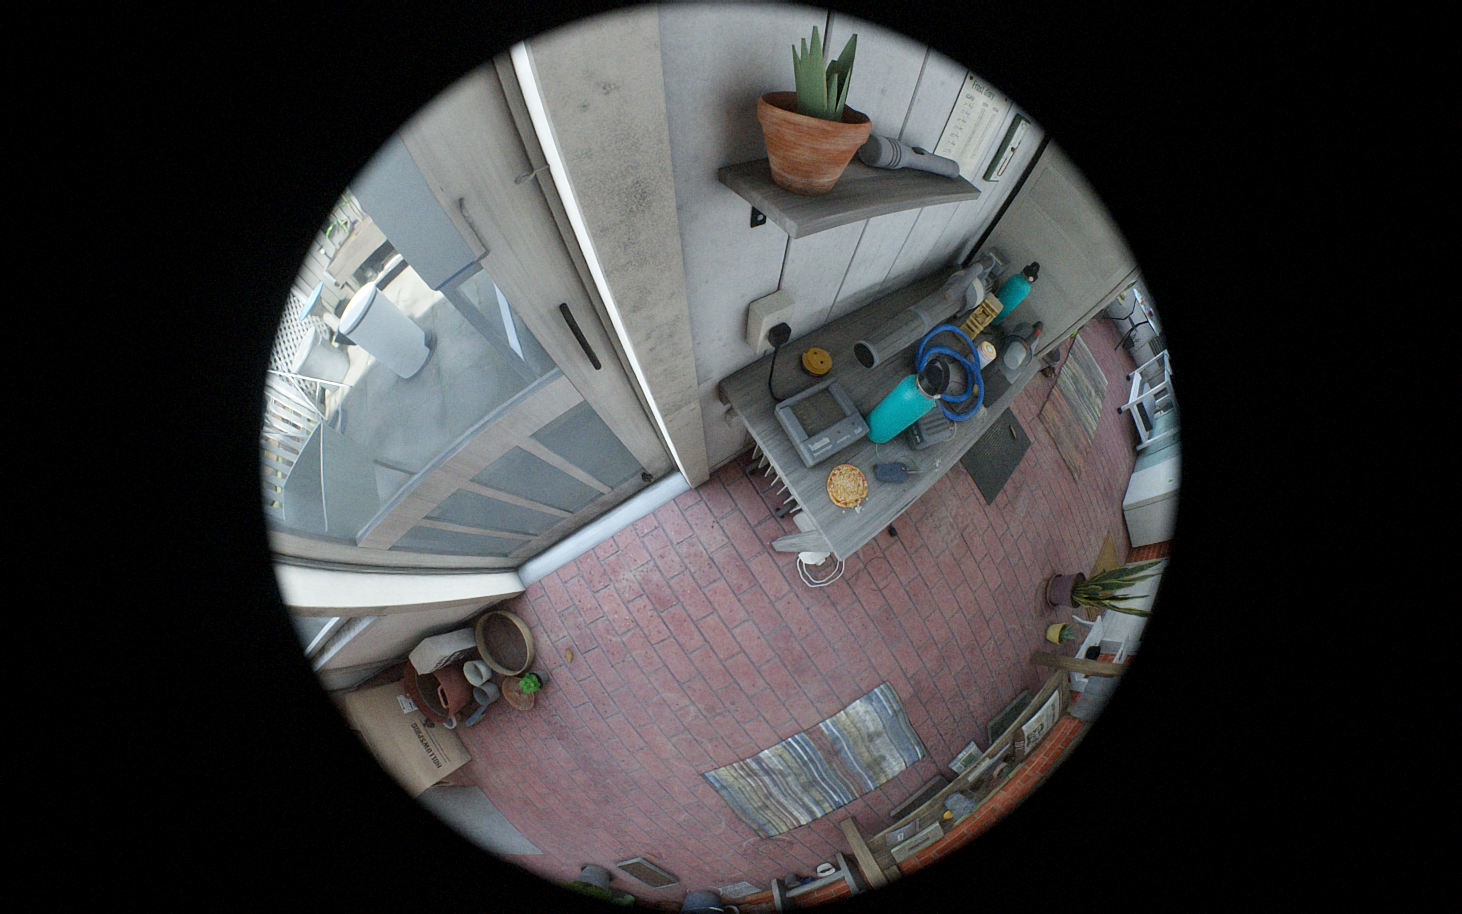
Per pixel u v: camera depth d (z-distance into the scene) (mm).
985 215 636
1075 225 413
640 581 1394
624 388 730
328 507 351
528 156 208
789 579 1399
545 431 709
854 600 1371
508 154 197
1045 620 1274
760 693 1263
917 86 201
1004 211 659
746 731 1211
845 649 1311
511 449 678
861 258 586
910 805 1002
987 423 734
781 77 179
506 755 1103
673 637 1333
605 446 961
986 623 1307
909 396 529
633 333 414
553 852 869
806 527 1254
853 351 719
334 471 325
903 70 173
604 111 147
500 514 896
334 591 391
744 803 1075
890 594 1372
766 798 1086
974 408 713
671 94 169
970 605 1338
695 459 1104
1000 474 1508
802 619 1353
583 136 159
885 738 1163
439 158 149
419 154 128
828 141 180
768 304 540
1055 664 1000
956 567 1394
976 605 1336
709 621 1352
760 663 1301
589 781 1098
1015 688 1173
